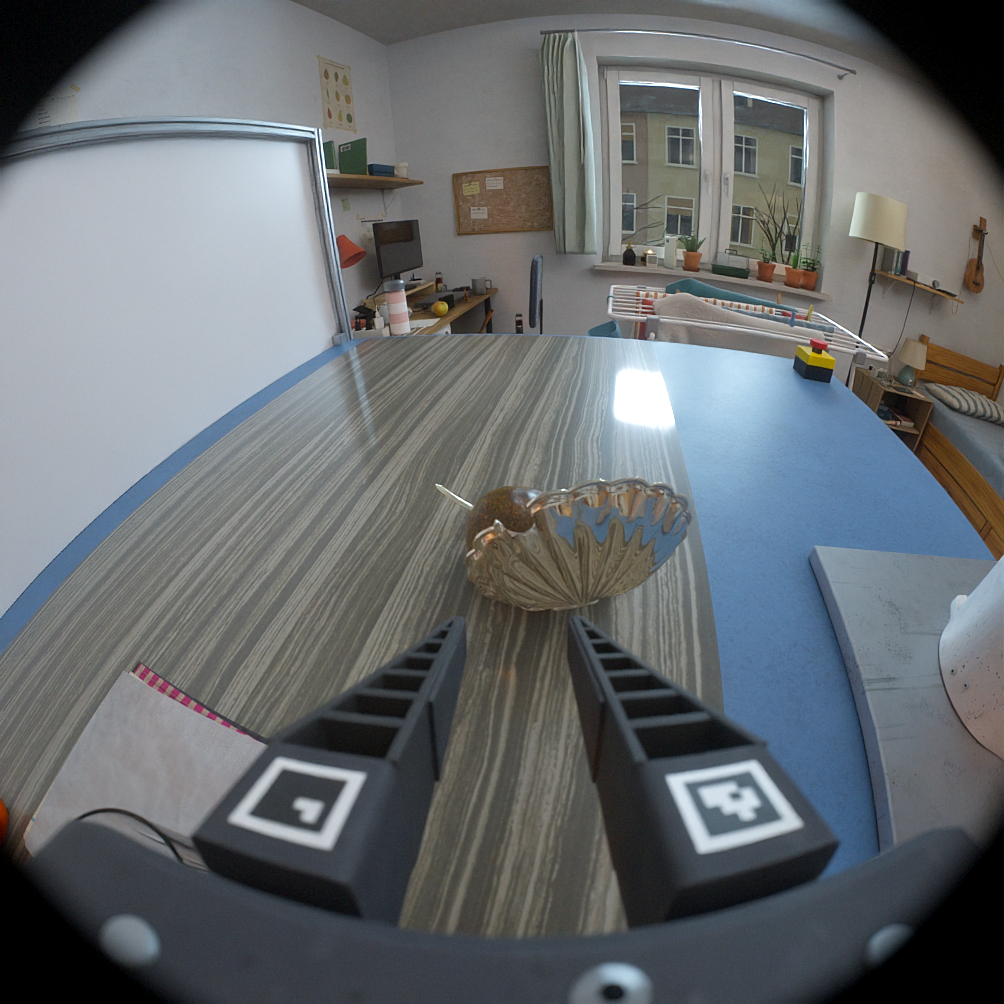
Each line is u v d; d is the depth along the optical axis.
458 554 0.370
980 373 1.585
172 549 0.393
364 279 2.089
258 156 0.611
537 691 0.259
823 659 0.247
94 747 0.195
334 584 0.347
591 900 0.150
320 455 0.535
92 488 0.450
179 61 0.635
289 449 0.558
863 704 0.201
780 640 0.268
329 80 1.323
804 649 0.257
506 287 2.465
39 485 0.360
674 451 0.488
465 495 0.441
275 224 0.726
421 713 0.069
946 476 1.548
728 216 1.921
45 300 0.316
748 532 0.368
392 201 2.168
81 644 0.277
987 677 0.143
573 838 0.180
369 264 2.102
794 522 0.372
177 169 0.451
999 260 1.129
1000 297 1.258
